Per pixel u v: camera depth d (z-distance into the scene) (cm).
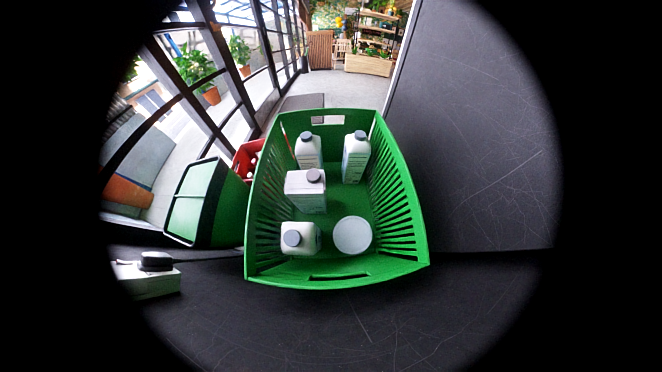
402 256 42.3
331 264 26.2
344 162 37.4
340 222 33.3
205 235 19.6
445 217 20.0
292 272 18.4
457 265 14.8
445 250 18.1
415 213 17.8
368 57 177.1
